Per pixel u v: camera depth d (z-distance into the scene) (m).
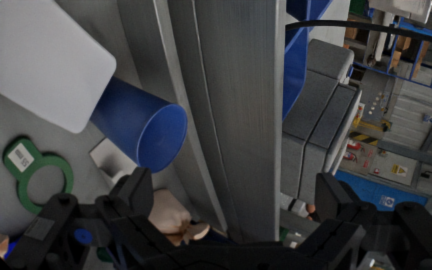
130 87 0.286
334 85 0.594
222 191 0.552
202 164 0.418
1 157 0.180
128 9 0.290
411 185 5.836
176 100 0.334
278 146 0.397
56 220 0.075
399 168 6.172
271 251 0.087
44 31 0.188
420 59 4.950
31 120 0.215
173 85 0.321
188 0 0.319
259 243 0.093
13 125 0.195
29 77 0.180
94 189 0.302
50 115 0.202
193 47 0.353
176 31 0.353
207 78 0.371
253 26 0.298
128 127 0.248
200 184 0.448
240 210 0.572
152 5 0.268
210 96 0.389
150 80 0.339
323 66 0.633
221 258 0.081
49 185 0.236
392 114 6.393
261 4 0.281
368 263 0.873
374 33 2.510
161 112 0.311
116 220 0.081
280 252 0.087
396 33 0.348
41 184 0.226
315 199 0.157
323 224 0.097
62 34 0.204
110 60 0.259
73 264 0.071
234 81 0.351
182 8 0.329
